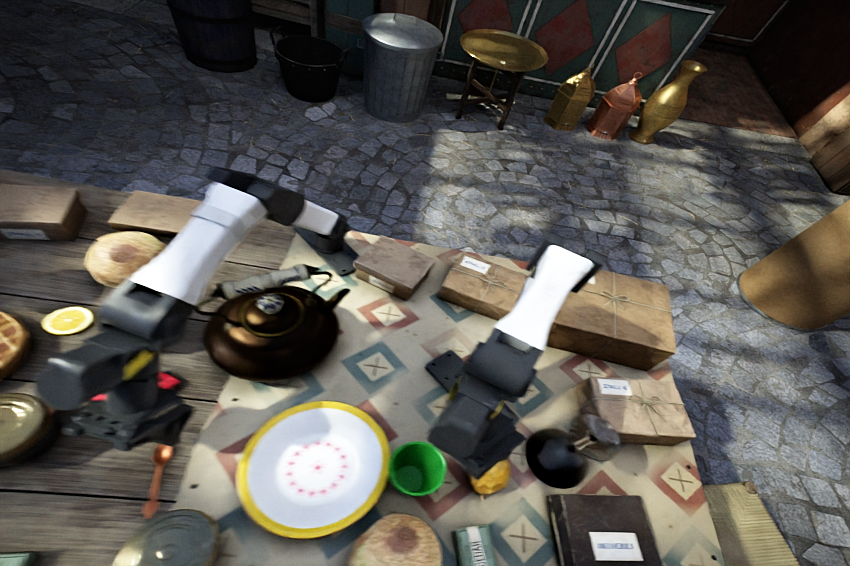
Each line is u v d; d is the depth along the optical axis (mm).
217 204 640
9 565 641
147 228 969
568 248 2368
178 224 985
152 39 2889
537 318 607
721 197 2902
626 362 1020
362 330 974
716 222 2727
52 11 2864
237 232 653
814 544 1642
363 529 746
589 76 2876
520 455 864
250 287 716
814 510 1718
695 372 2005
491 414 577
